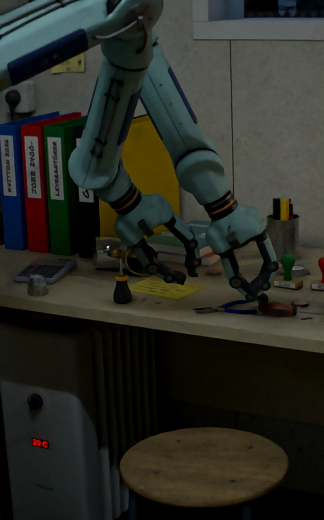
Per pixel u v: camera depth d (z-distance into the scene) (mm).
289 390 2609
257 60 2489
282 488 2759
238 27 2486
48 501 2500
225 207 1916
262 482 1923
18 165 2532
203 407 2815
